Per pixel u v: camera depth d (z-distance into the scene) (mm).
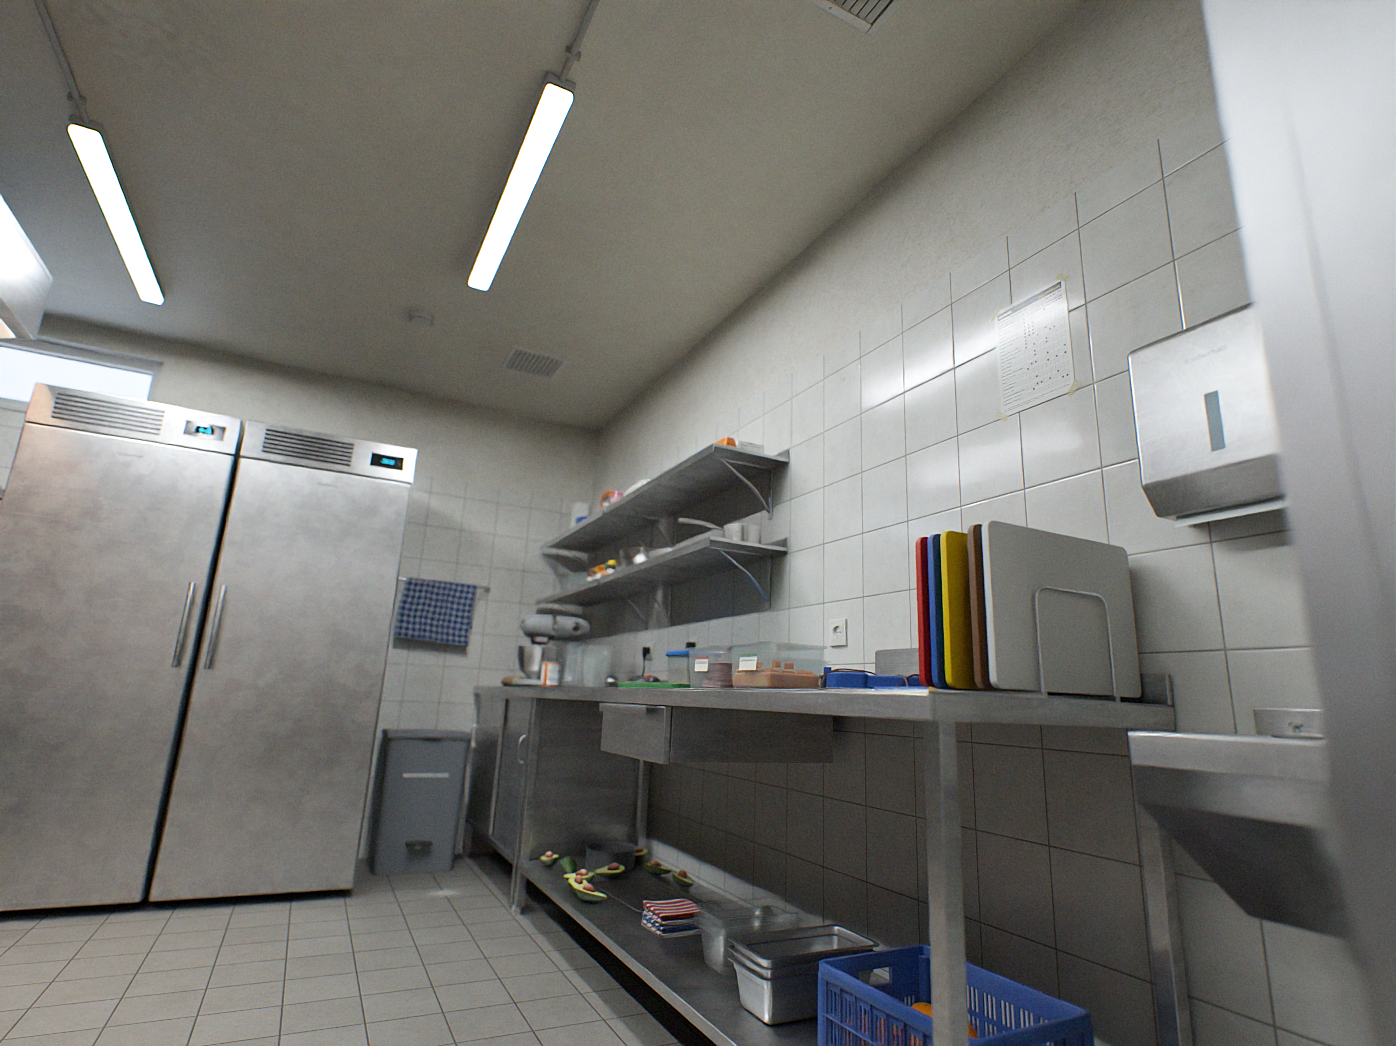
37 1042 1776
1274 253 569
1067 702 1260
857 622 2254
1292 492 535
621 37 1987
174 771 3046
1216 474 1270
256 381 4044
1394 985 447
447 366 4053
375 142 2411
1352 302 521
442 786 3687
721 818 2789
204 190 2685
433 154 2453
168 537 3048
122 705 2871
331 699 3201
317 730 3154
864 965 1531
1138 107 1656
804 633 2491
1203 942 1293
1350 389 514
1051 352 1765
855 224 2587
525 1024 1990
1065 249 1775
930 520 2042
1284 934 1192
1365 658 483
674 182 2534
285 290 3343
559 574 4613
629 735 2134
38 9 1958
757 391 3040
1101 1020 1428
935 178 2241
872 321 2415
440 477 4396
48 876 2677
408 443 4350
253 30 2016
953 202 2153
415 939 2627
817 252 2784
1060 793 1575
